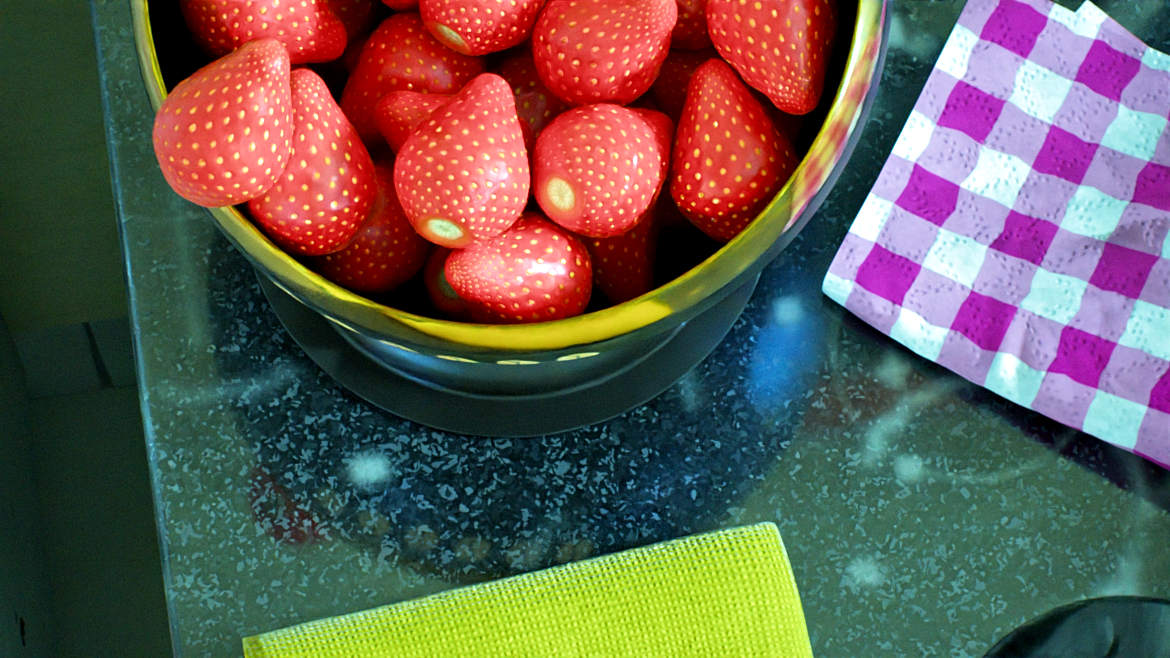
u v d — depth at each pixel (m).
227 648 0.822
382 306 0.747
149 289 0.854
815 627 0.824
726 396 0.845
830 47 0.758
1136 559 0.831
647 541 0.832
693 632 0.813
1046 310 0.841
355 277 0.773
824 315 0.853
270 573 0.828
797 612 0.818
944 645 0.823
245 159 0.725
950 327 0.842
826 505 0.835
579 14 0.759
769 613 0.816
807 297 0.855
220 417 0.842
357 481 0.837
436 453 0.840
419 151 0.737
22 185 1.544
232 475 0.837
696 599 0.814
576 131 0.749
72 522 1.774
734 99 0.761
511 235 0.753
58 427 1.792
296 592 0.827
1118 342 0.833
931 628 0.824
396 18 0.787
